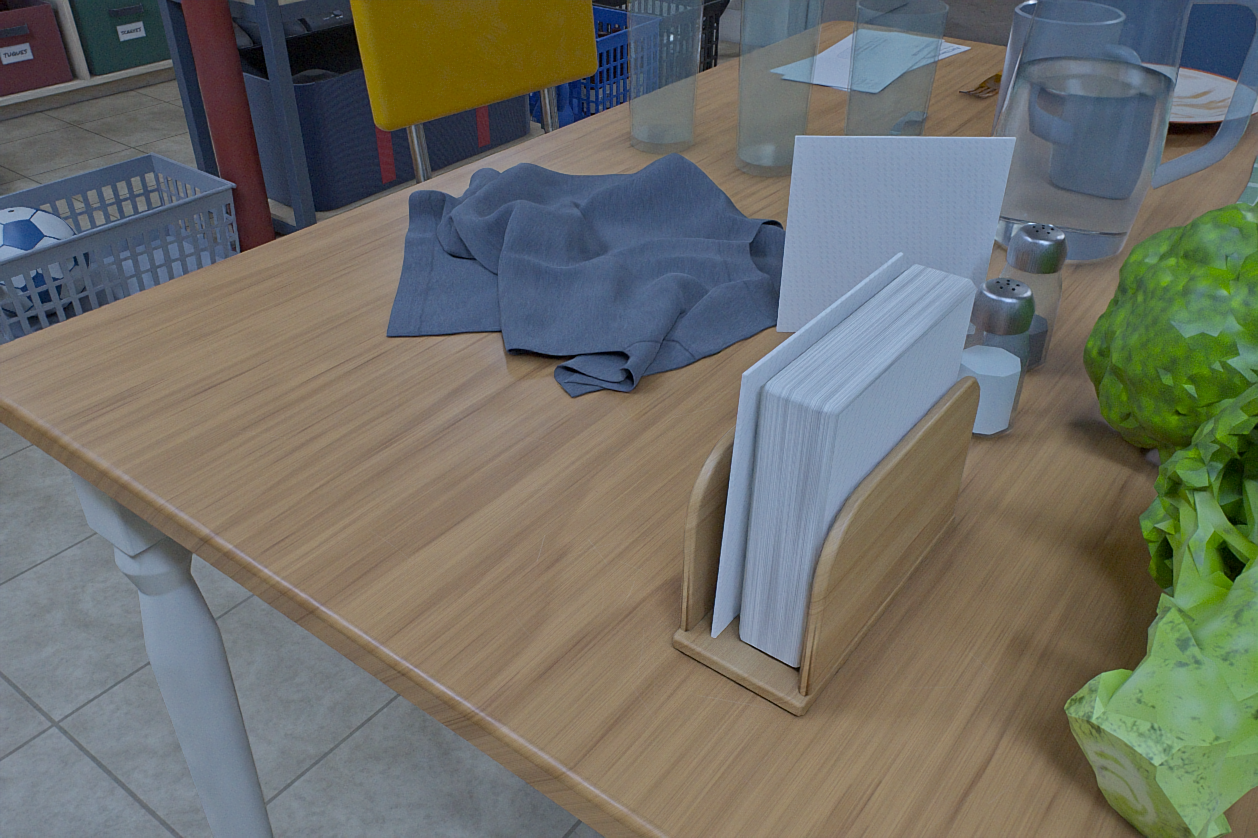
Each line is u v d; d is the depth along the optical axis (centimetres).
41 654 142.0
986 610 45.6
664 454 55.0
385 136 255.6
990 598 46.2
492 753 41.0
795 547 38.3
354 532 49.6
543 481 53.0
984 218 61.9
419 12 126.0
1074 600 46.2
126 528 66.0
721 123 100.0
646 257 72.5
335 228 78.8
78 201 271.5
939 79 112.5
